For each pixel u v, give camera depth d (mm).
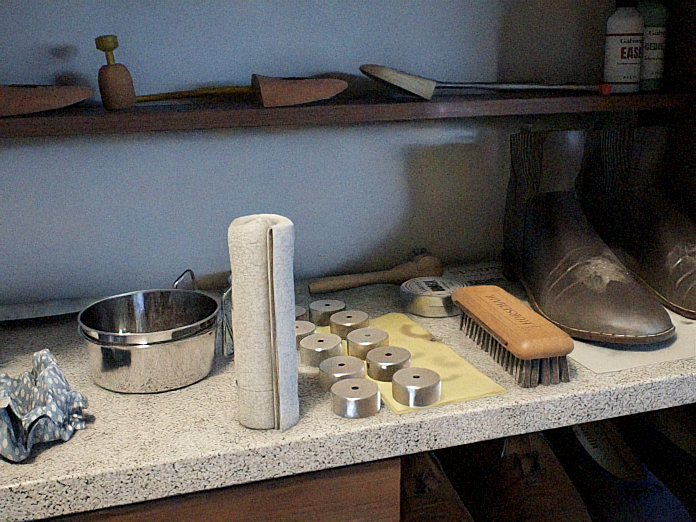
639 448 925
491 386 627
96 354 630
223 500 555
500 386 630
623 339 692
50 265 848
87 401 573
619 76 915
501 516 780
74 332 773
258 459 550
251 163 887
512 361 654
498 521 781
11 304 829
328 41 879
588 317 718
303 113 784
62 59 800
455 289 760
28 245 836
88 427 577
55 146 819
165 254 884
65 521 522
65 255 850
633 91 920
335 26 877
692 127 934
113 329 706
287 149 896
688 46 927
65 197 835
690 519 801
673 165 972
